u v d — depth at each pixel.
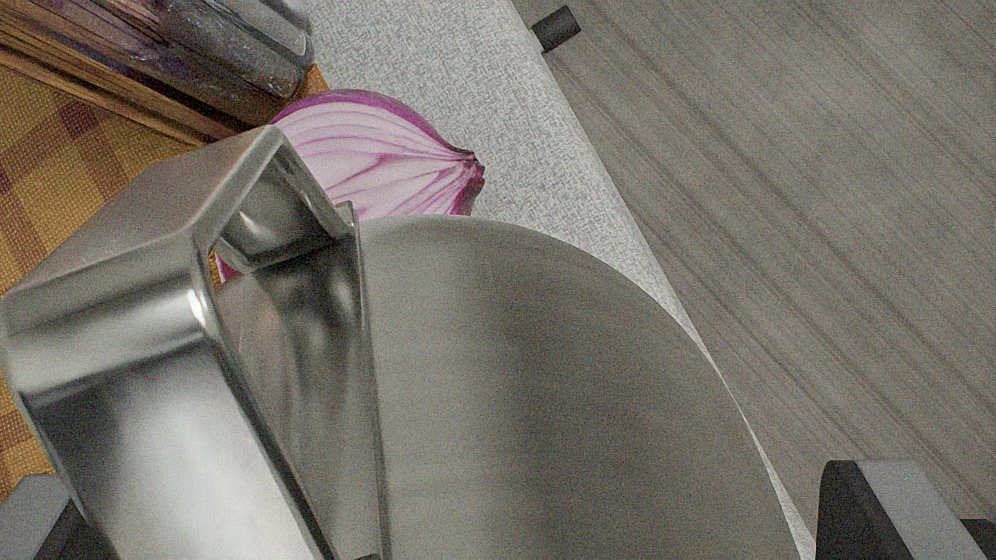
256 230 0.148
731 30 1.306
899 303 1.245
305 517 0.090
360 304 0.145
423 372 0.138
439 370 0.138
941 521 0.100
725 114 1.300
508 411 0.133
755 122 1.293
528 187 0.431
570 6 1.348
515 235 0.168
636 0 1.332
